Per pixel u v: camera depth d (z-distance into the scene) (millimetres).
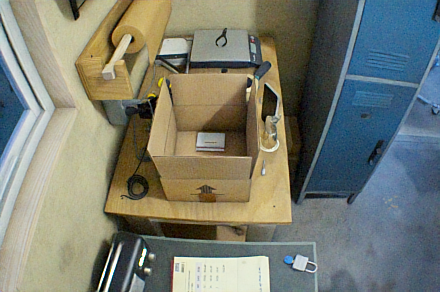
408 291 1394
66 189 674
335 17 1029
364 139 1288
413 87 1015
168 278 857
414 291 1386
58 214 632
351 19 864
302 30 1380
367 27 847
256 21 1367
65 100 694
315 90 1402
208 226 1420
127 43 774
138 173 958
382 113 1147
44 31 529
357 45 910
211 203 889
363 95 1082
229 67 1246
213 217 862
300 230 1710
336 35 1038
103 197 901
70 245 678
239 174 761
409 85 1008
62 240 641
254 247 912
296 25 1361
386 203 1773
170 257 899
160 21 960
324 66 1231
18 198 554
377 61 947
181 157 693
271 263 877
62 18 590
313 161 1445
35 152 629
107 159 932
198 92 915
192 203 891
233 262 873
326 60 1196
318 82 1342
